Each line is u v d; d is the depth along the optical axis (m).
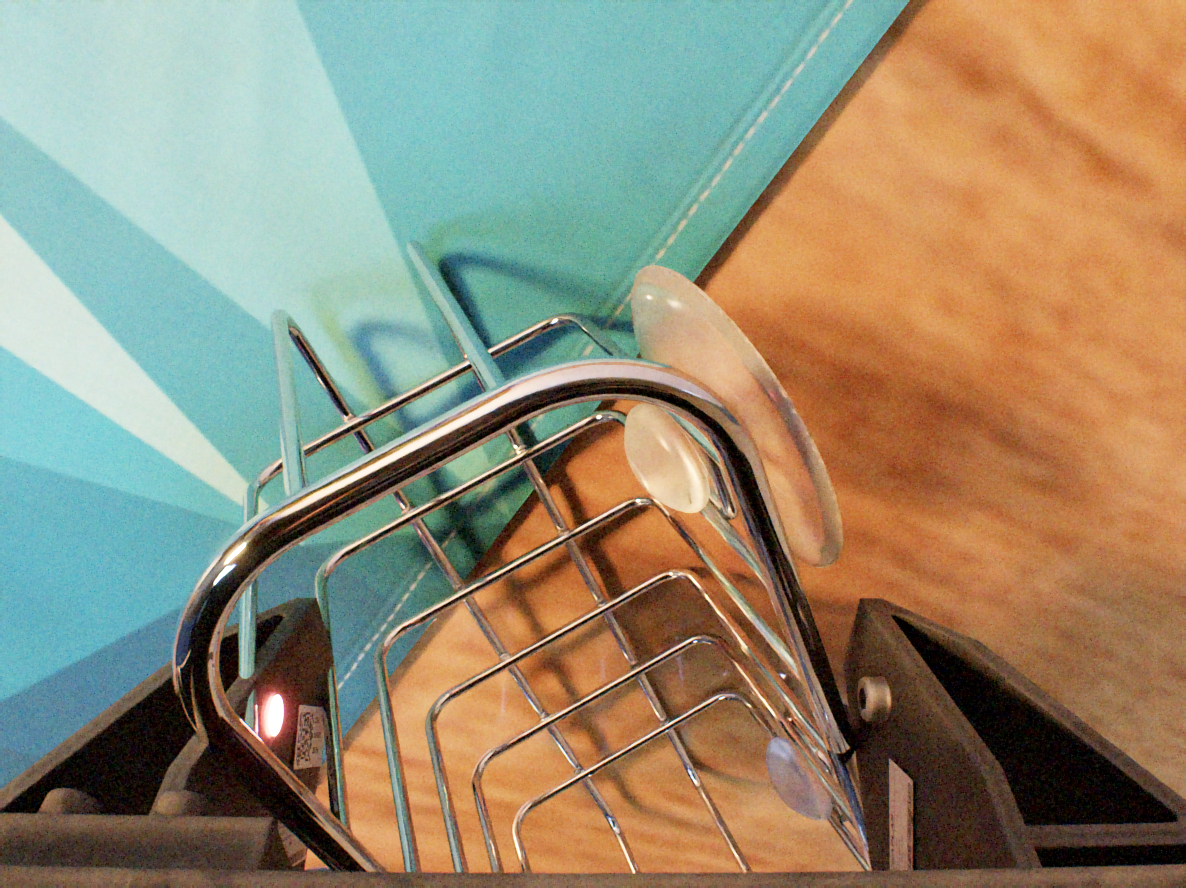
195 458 0.146
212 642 0.082
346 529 0.158
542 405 0.082
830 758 0.124
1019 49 0.138
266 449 0.147
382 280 0.137
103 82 0.117
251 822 0.059
